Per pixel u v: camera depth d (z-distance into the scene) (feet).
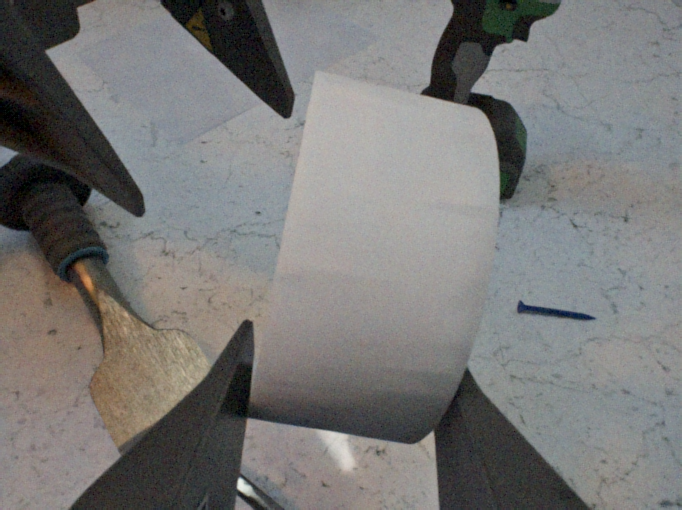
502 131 1.405
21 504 1.046
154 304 1.328
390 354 0.410
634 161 1.664
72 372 1.216
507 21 1.218
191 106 1.805
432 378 0.420
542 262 1.420
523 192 1.577
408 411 0.442
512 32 1.242
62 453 1.106
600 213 1.529
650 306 1.339
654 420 1.161
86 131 0.504
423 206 0.404
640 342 1.277
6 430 1.134
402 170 0.411
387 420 0.454
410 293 0.398
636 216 1.523
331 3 2.237
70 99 0.493
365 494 1.063
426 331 0.404
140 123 1.752
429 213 0.403
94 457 1.102
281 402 0.444
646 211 1.535
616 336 1.286
